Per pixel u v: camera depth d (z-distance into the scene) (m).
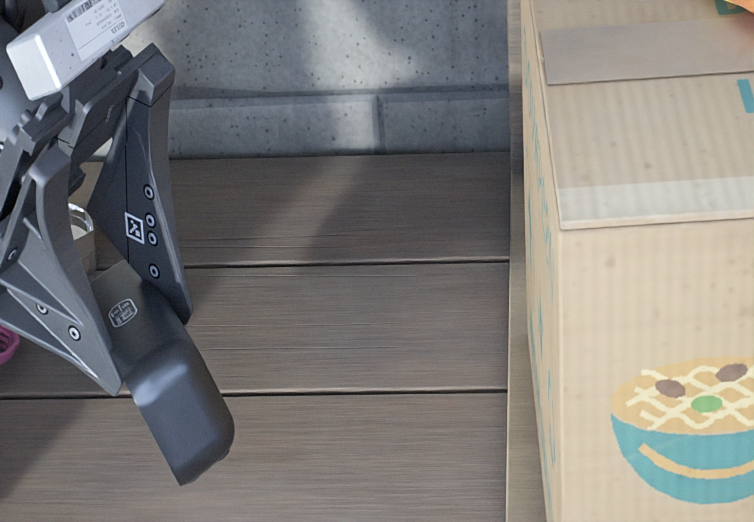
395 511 1.060
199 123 1.364
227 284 1.239
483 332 1.182
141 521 1.068
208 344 1.191
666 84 0.904
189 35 1.334
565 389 0.858
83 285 0.965
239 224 1.292
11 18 1.006
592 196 0.835
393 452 1.099
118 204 1.028
